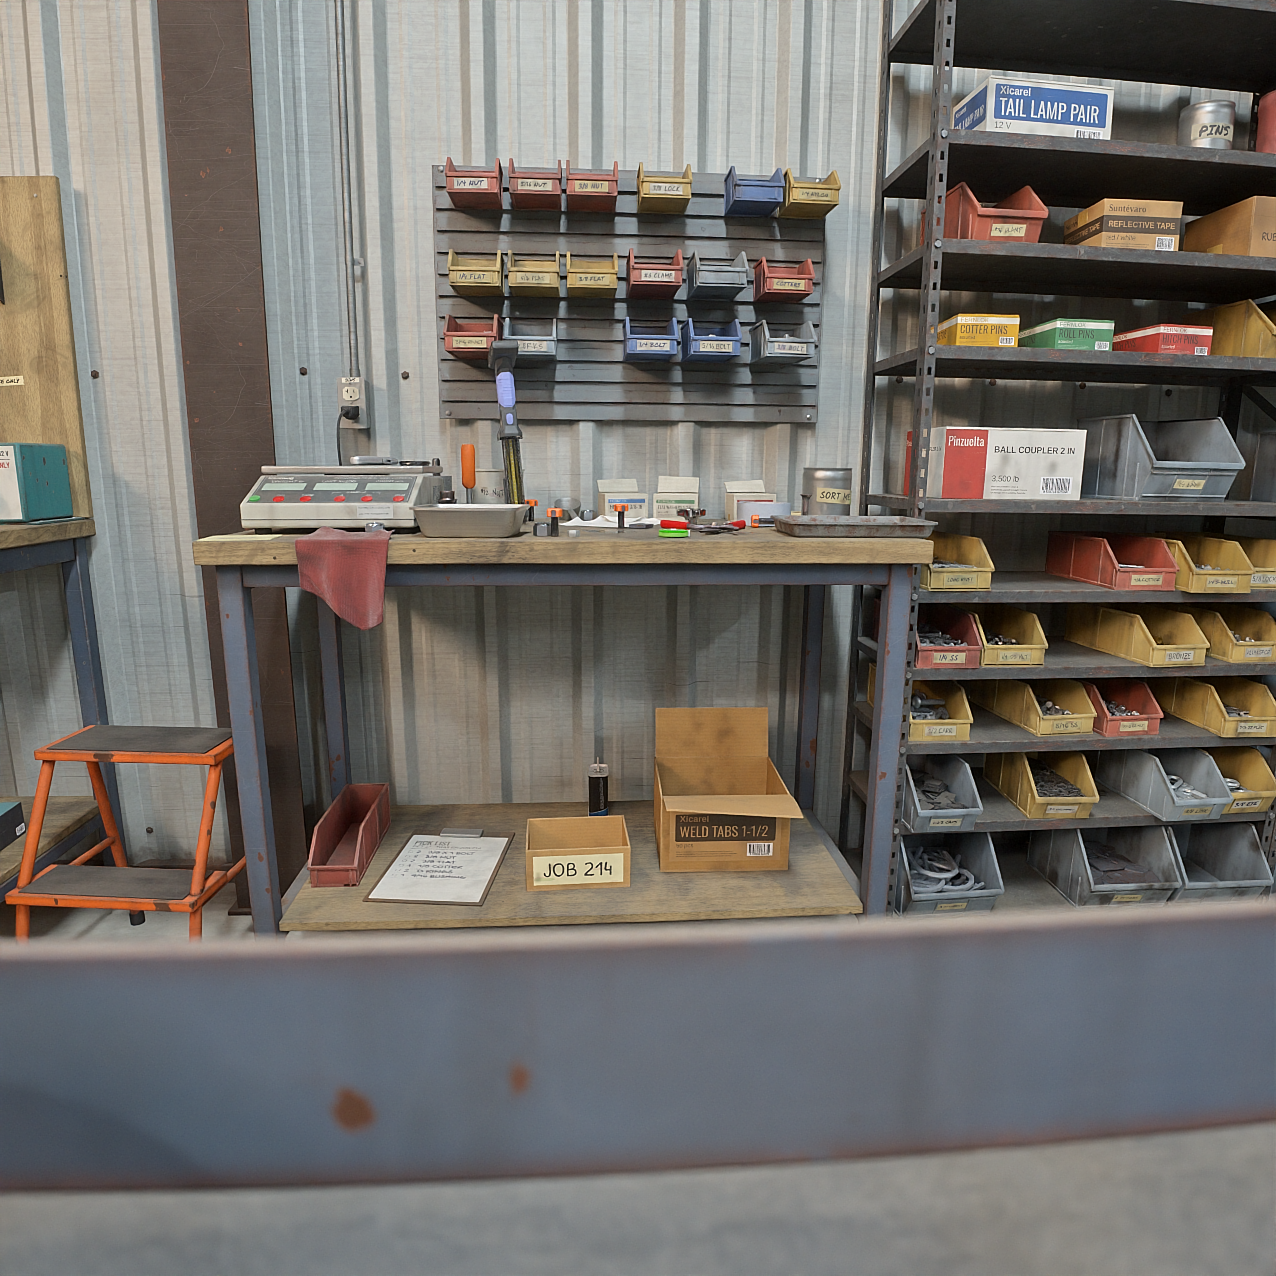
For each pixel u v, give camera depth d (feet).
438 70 5.643
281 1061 0.549
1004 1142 0.609
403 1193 0.573
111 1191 0.565
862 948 0.564
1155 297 6.130
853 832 6.998
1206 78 5.824
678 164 5.849
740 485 6.157
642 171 5.406
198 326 5.338
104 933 5.880
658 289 5.610
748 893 5.177
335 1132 0.563
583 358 5.983
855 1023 0.576
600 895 5.141
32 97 5.402
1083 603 6.235
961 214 5.170
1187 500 5.546
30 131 5.517
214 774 5.058
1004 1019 0.585
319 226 5.799
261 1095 0.553
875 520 5.149
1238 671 5.682
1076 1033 0.593
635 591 6.522
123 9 5.407
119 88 5.501
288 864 6.152
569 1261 0.524
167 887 4.922
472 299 5.869
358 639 6.432
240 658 4.410
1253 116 5.918
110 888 4.893
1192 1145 0.612
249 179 5.180
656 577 4.508
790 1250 0.532
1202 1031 0.602
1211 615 5.889
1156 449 6.213
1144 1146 0.612
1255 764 6.003
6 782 6.450
